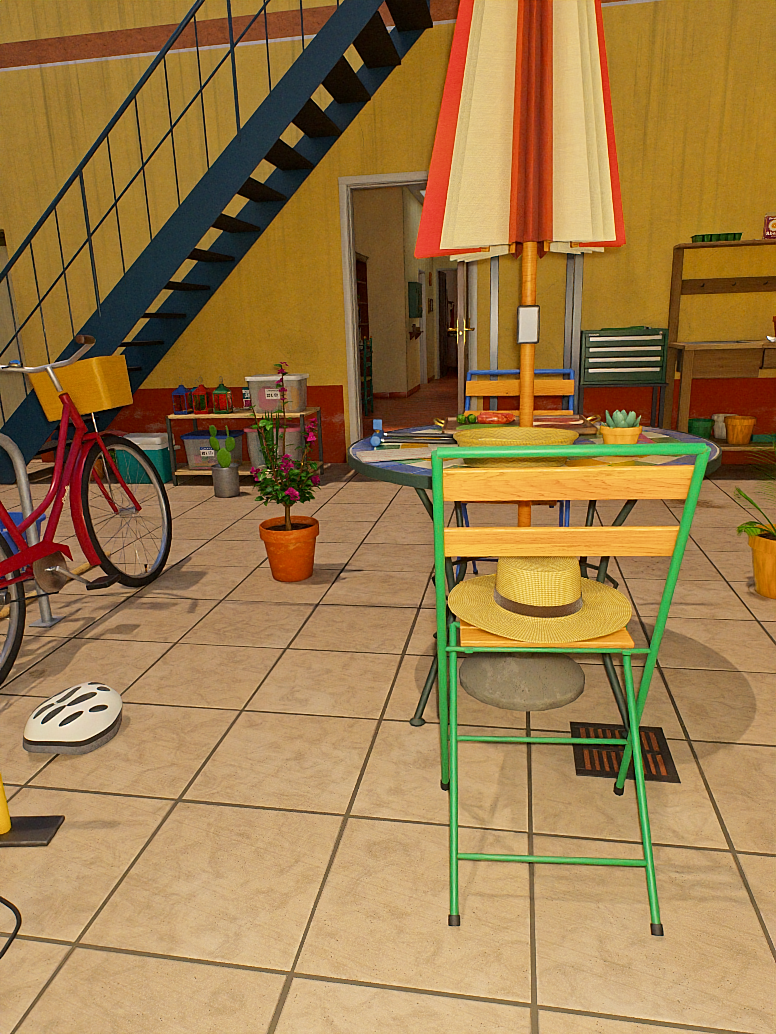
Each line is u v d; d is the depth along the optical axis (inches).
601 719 76.63
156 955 49.45
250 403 202.98
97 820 63.26
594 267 197.05
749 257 189.77
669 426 202.55
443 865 56.66
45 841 60.05
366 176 200.46
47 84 209.44
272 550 119.38
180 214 179.15
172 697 84.13
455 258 79.64
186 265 216.80
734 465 202.69
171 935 50.94
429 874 55.78
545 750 71.46
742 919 50.71
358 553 135.31
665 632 97.12
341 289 210.66
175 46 200.48
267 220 207.78
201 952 49.46
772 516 150.75
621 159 188.79
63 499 103.48
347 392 218.76
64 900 54.44
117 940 50.68
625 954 48.23
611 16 180.54
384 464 68.78
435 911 52.25
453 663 58.47
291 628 102.37
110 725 75.60
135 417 233.33
